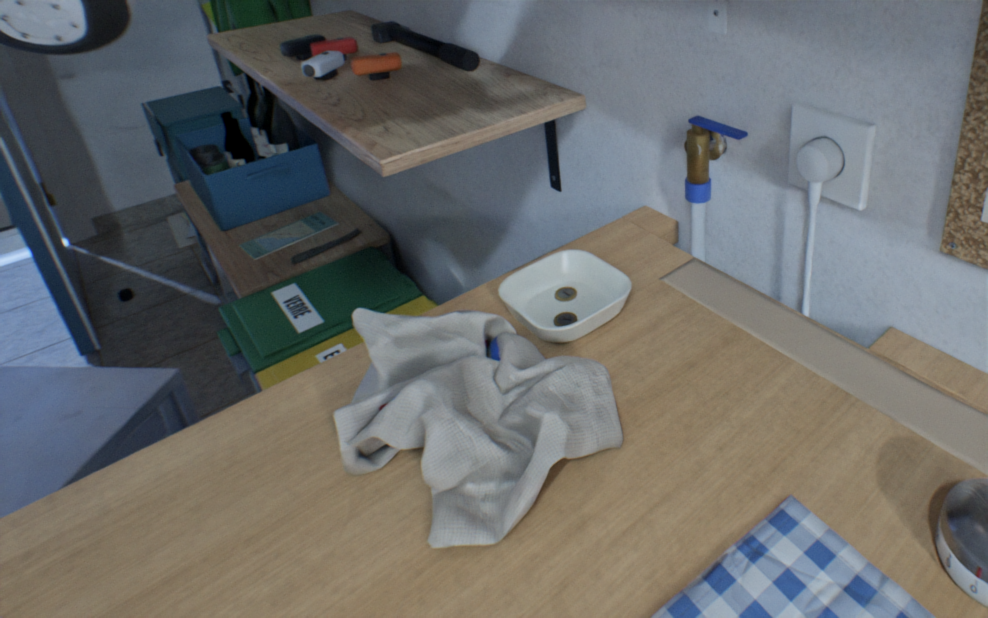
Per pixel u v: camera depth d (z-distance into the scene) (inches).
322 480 18.95
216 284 89.90
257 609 15.69
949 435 19.71
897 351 23.15
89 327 75.96
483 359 20.73
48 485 23.41
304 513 17.99
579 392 19.29
